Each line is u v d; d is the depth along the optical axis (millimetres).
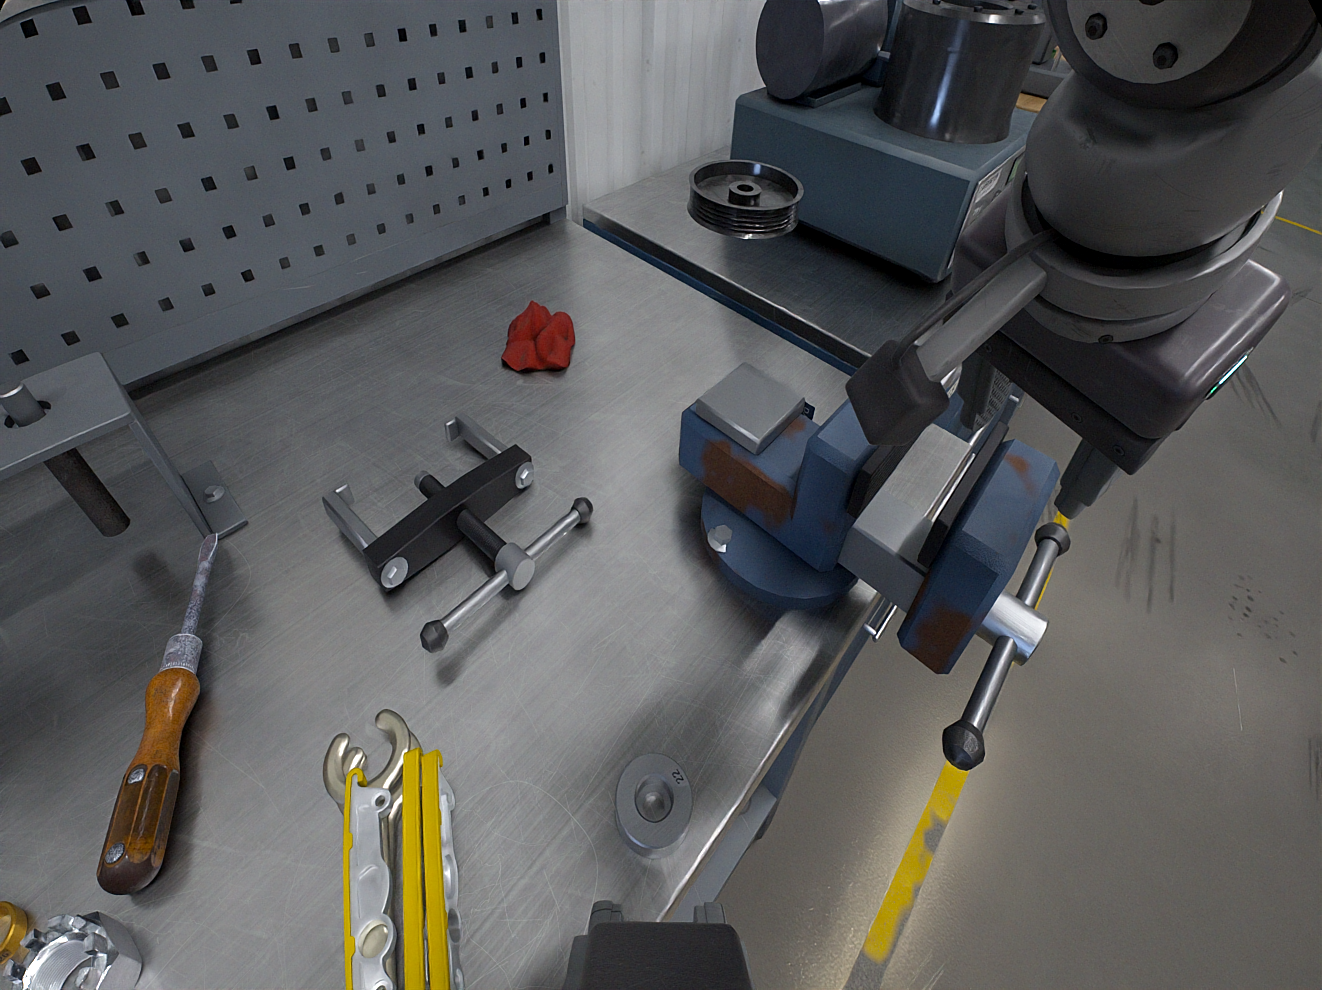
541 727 368
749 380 462
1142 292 162
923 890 1141
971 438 874
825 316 714
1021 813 1243
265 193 557
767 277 773
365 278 666
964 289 174
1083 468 250
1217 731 1384
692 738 367
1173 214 141
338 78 562
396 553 410
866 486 339
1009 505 325
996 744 1340
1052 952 1084
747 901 1117
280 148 550
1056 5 131
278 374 591
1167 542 1777
